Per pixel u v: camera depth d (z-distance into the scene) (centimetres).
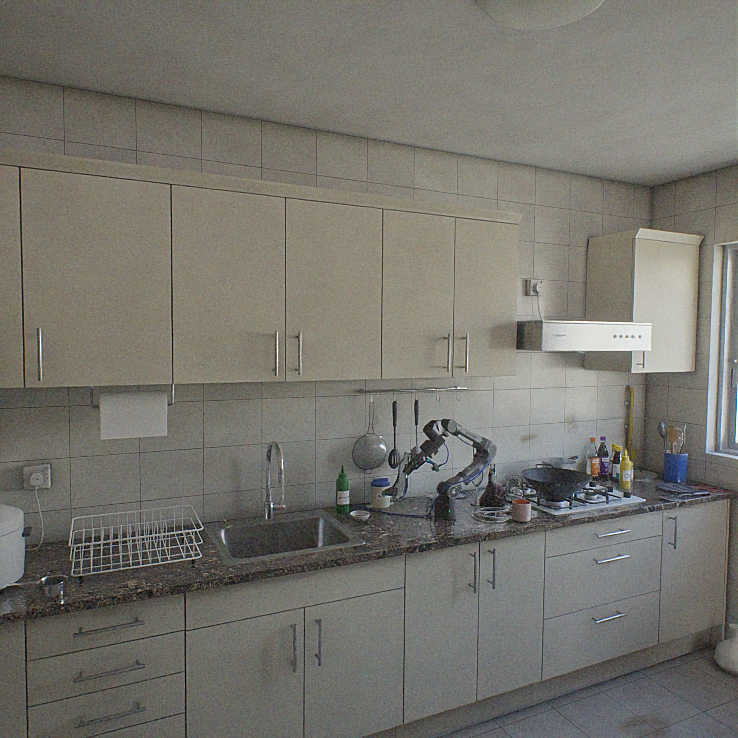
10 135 210.1
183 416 241.0
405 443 287.0
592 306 328.5
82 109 219.5
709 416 322.3
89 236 193.1
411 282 246.2
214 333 212.1
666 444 345.1
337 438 271.2
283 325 223.1
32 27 175.2
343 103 230.0
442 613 233.8
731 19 167.2
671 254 313.8
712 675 290.2
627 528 277.1
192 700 192.6
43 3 162.4
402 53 189.0
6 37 181.2
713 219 316.9
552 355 324.7
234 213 213.1
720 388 322.9
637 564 281.3
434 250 250.2
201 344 210.4
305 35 178.3
